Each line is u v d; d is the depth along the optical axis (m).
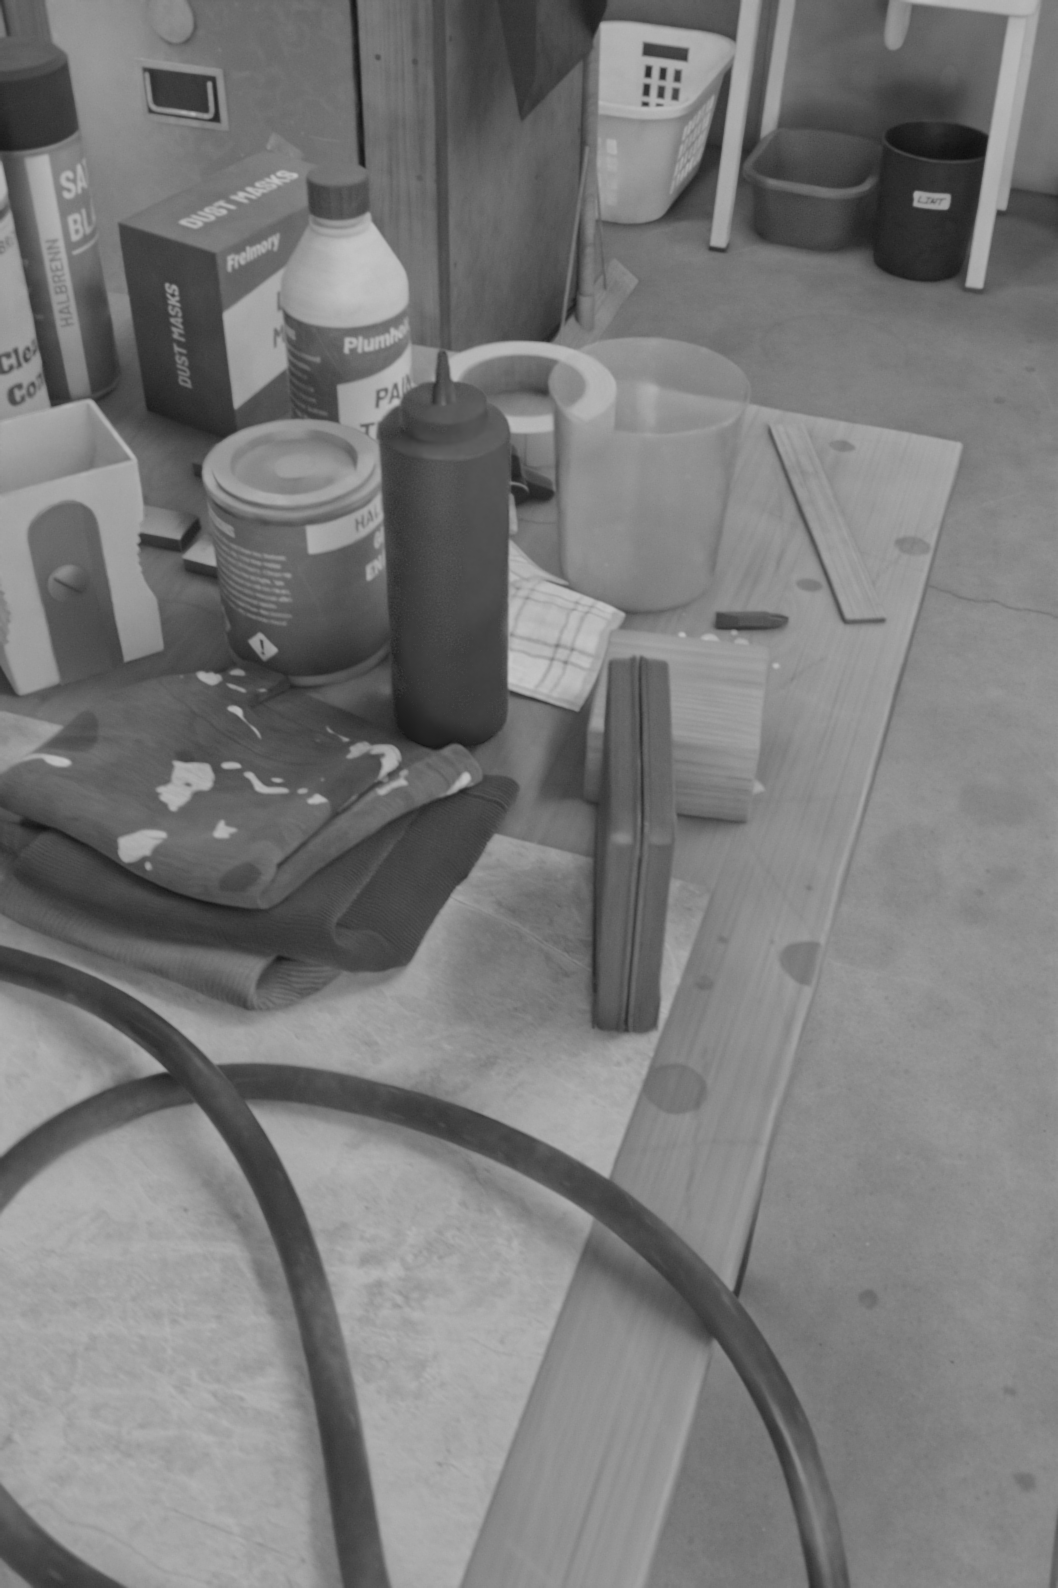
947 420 2.795
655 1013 0.626
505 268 2.447
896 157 3.062
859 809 0.736
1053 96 3.410
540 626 0.811
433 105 2.024
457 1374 0.529
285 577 0.749
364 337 0.823
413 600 0.705
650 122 3.194
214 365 0.934
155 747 0.716
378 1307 0.546
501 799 0.725
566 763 0.755
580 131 2.650
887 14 3.107
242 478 0.752
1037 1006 1.824
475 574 0.695
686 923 0.679
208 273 0.894
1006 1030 1.797
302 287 0.813
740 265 3.241
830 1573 0.529
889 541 0.897
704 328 3.035
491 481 0.670
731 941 0.674
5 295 0.859
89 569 0.760
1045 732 2.179
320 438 0.778
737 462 0.956
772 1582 1.352
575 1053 0.628
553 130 2.513
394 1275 0.555
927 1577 1.357
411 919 0.665
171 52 2.091
